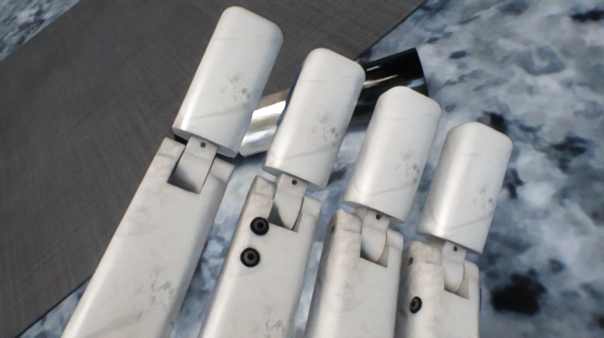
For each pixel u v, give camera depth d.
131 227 0.071
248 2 0.333
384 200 0.089
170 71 0.322
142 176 0.265
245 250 0.076
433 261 0.092
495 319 0.148
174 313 0.068
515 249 0.158
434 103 0.094
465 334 0.084
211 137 0.082
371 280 0.082
